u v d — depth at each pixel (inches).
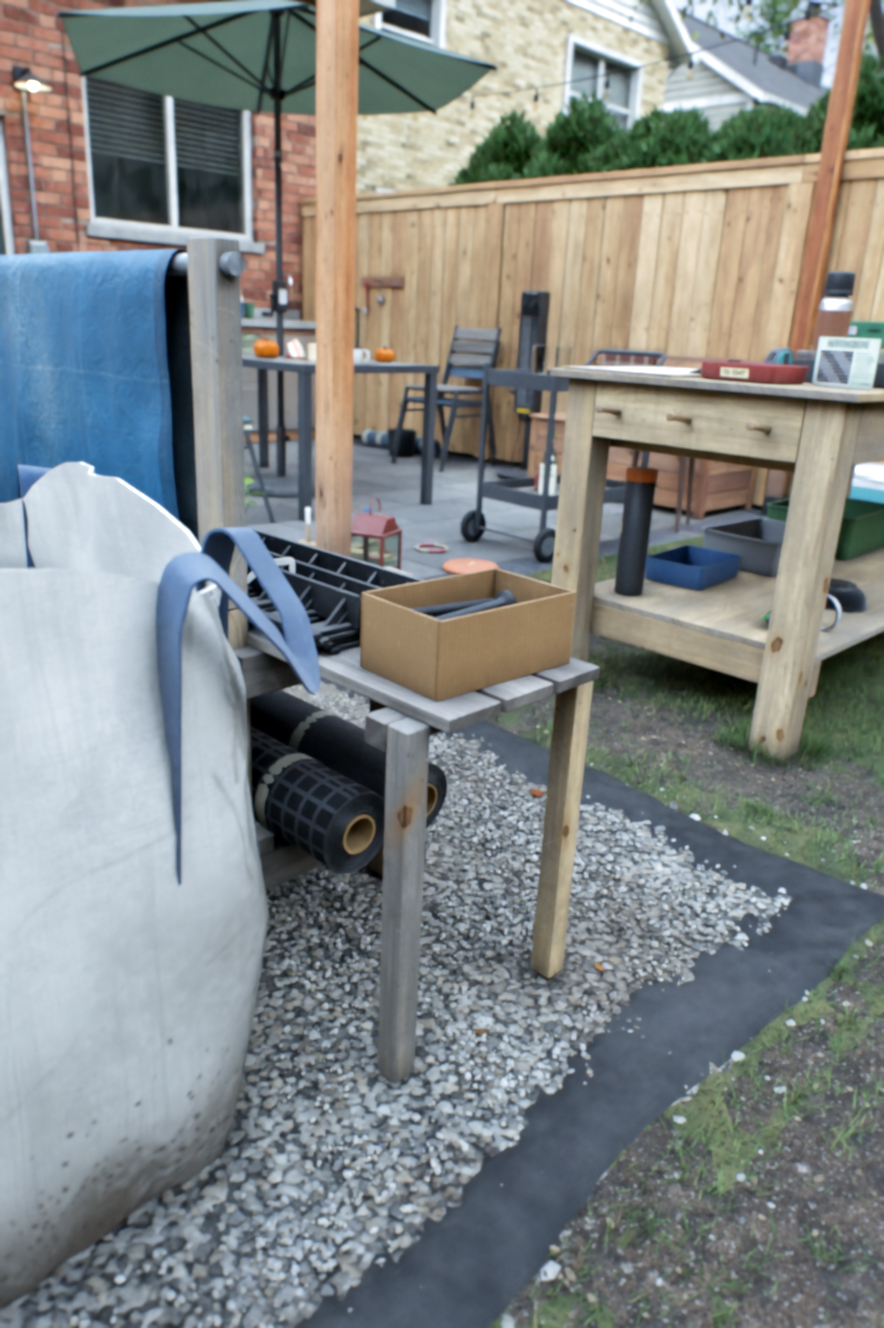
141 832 34.41
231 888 38.61
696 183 214.26
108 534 44.21
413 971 47.47
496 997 56.03
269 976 56.89
